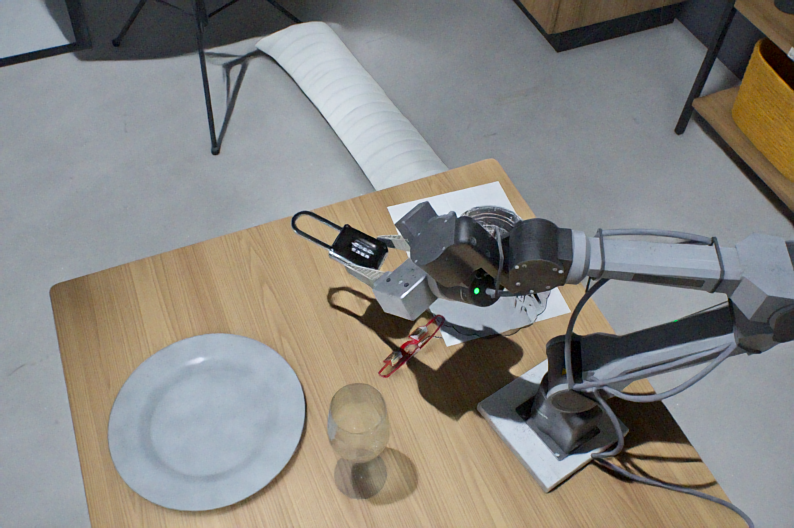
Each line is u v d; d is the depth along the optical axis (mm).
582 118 2603
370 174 2342
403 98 2644
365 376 1124
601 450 1045
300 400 1074
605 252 773
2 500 1771
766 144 2253
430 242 788
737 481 1837
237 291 1210
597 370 926
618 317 2116
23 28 2825
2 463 1824
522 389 1098
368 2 2977
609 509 1012
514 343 1164
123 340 1152
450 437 1069
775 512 1793
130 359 1132
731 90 2460
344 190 2380
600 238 780
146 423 1060
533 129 2565
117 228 2267
